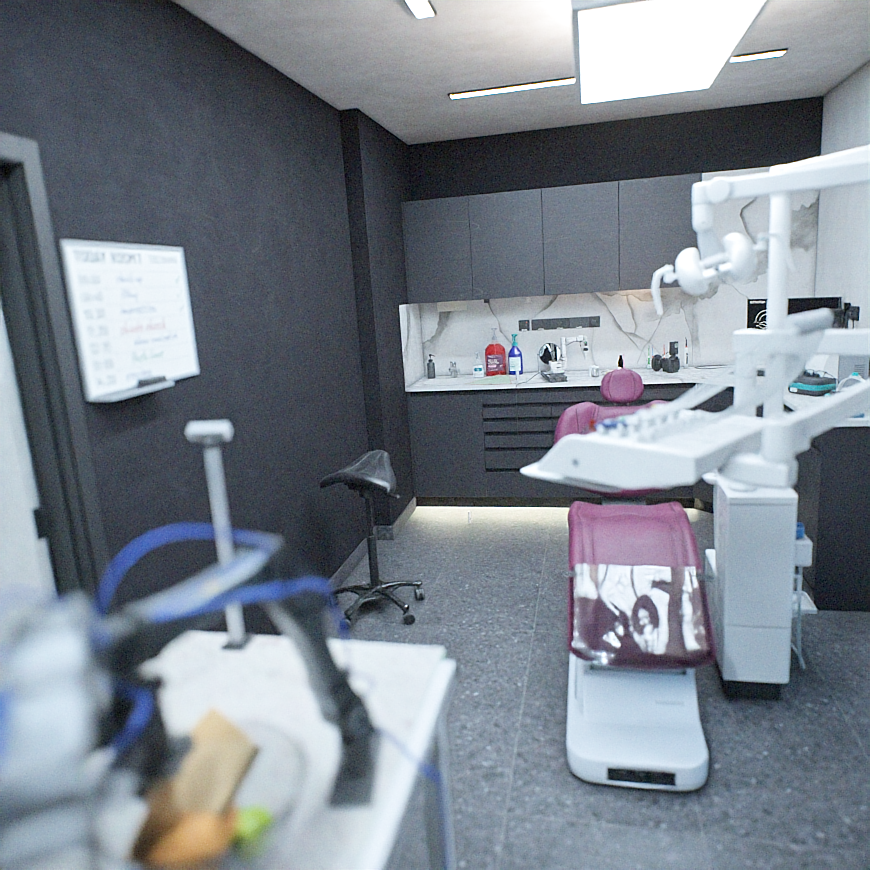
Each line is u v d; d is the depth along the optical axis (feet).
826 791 7.295
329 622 11.784
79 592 6.737
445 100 13.499
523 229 16.169
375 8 8.850
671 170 16.267
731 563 8.509
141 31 7.608
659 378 15.539
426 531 15.835
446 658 10.397
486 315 17.936
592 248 15.923
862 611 10.920
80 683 1.928
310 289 12.114
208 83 8.946
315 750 4.023
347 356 13.907
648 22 7.173
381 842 3.334
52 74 6.322
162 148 7.947
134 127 7.460
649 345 17.204
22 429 6.451
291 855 3.281
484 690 9.517
